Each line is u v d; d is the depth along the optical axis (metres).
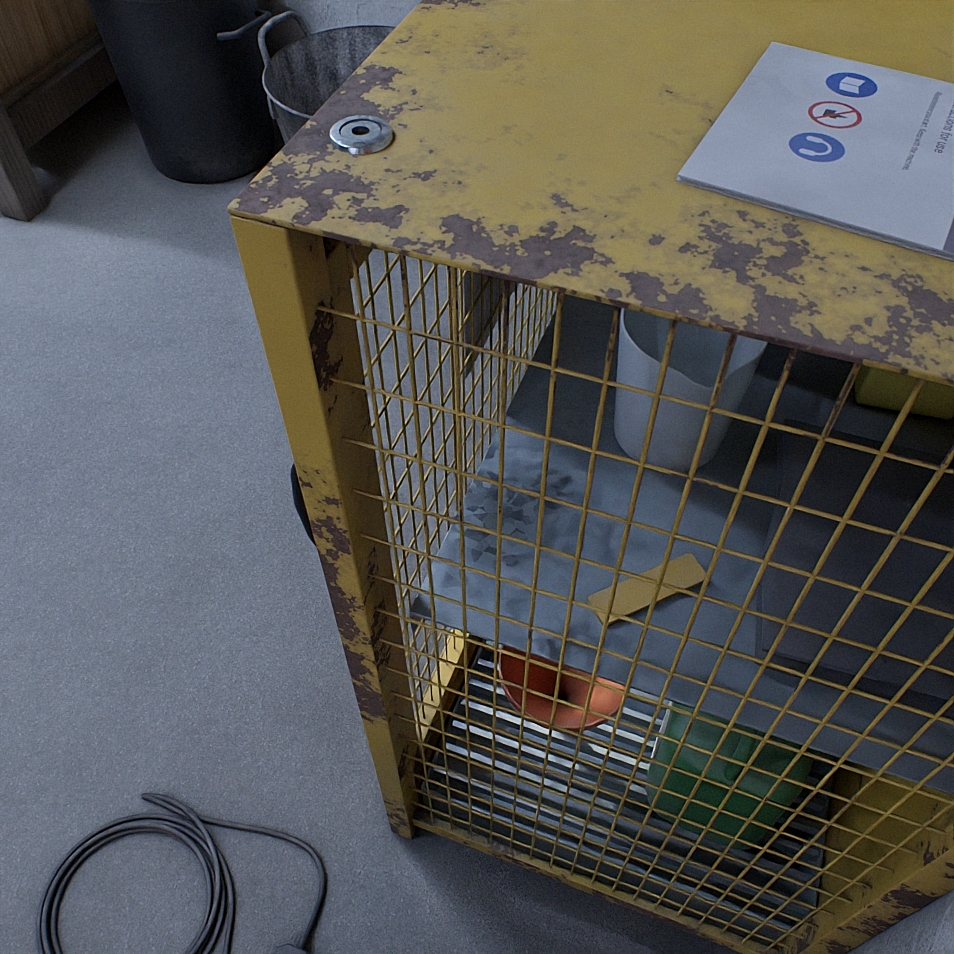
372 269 1.817
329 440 0.503
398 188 0.402
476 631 0.686
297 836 1.110
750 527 0.748
